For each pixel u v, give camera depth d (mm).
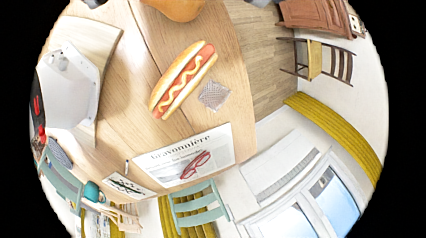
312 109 1017
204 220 527
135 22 118
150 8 113
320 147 793
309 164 693
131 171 279
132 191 330
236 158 392
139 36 136
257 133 1334
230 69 220
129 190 323
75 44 64
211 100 232
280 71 1157
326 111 854
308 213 443
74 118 95
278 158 898
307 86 1202
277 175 783
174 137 263
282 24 719
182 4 90
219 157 346
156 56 166
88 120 146
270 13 737
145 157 260
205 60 154
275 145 1017
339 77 565
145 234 649
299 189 685
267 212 674
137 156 254
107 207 381
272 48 972
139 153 255
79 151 178
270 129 1296
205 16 151
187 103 231
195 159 313
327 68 727
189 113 244
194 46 146
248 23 777
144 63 164
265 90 1231
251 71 1053
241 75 234
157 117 174
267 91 1249
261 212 632
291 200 638
